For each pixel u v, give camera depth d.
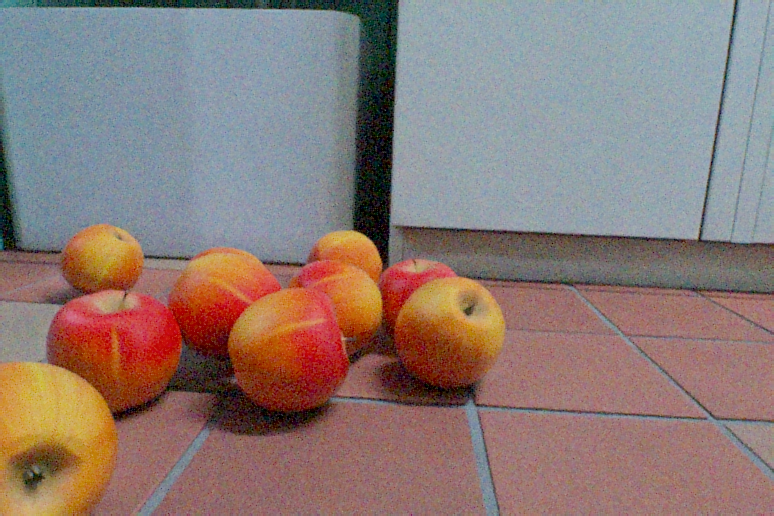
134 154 0.676
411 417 0.317
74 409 0.191
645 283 0.659
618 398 0.351
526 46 0.588
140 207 0.692
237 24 0.632
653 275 0.656
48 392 0.188
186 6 1.118
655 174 0.610
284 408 0.296
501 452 0.284
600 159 0.610
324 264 0.382
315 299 0.304
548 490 0.253
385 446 0.285
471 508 0.238
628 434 0.307
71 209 0.698
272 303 0.299
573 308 0.556
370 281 0.390
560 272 0.662
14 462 0.173
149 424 0.298
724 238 0.621
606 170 0.612
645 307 0.569
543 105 0.600
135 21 0.637
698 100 0.589
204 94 0.653
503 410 0.335
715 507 0.243
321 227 0.684
